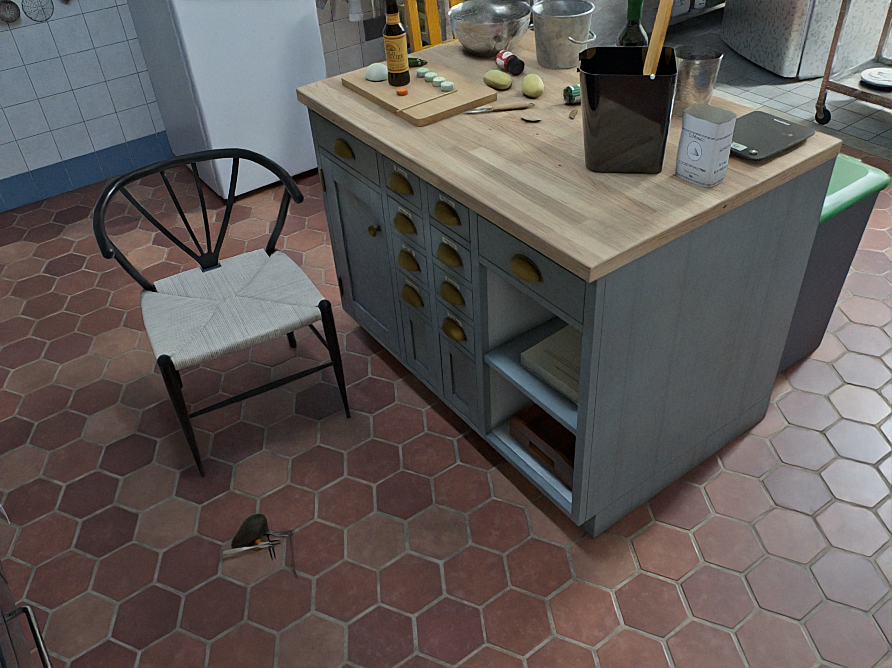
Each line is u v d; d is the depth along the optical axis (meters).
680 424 2.054
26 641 1.781
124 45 3.616
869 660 1.786
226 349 2.090
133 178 2.199
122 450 2.424
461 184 1.753
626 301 1.614
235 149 2.288
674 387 1.930
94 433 2.488
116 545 2.147
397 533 2.126
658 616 1.896
